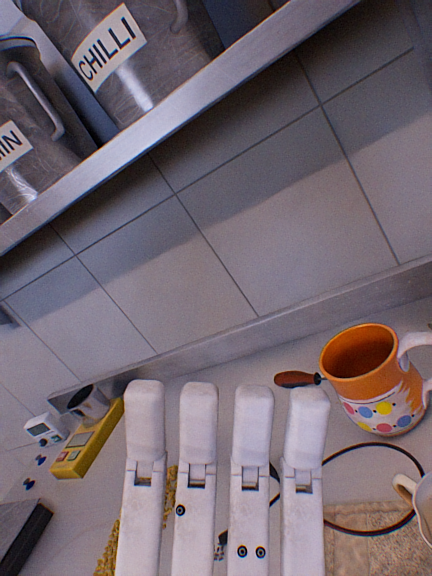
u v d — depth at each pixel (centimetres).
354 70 49.6
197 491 15.0
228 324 76.4
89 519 64.0
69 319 86.8
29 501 69.7
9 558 62.2
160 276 74.3
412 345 39.8
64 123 48.3
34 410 109.9
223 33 50.9
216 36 40.0
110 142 36.8
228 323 76.2
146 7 35.2
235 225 64.9
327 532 40.7
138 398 14.2
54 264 79.3
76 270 78.7
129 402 14.2
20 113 45.0
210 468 15.4
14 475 134.9
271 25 28.9
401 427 42.9
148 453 15.0
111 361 90.8
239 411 14.3
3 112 44.3
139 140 36.0
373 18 46.4
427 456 41.5
